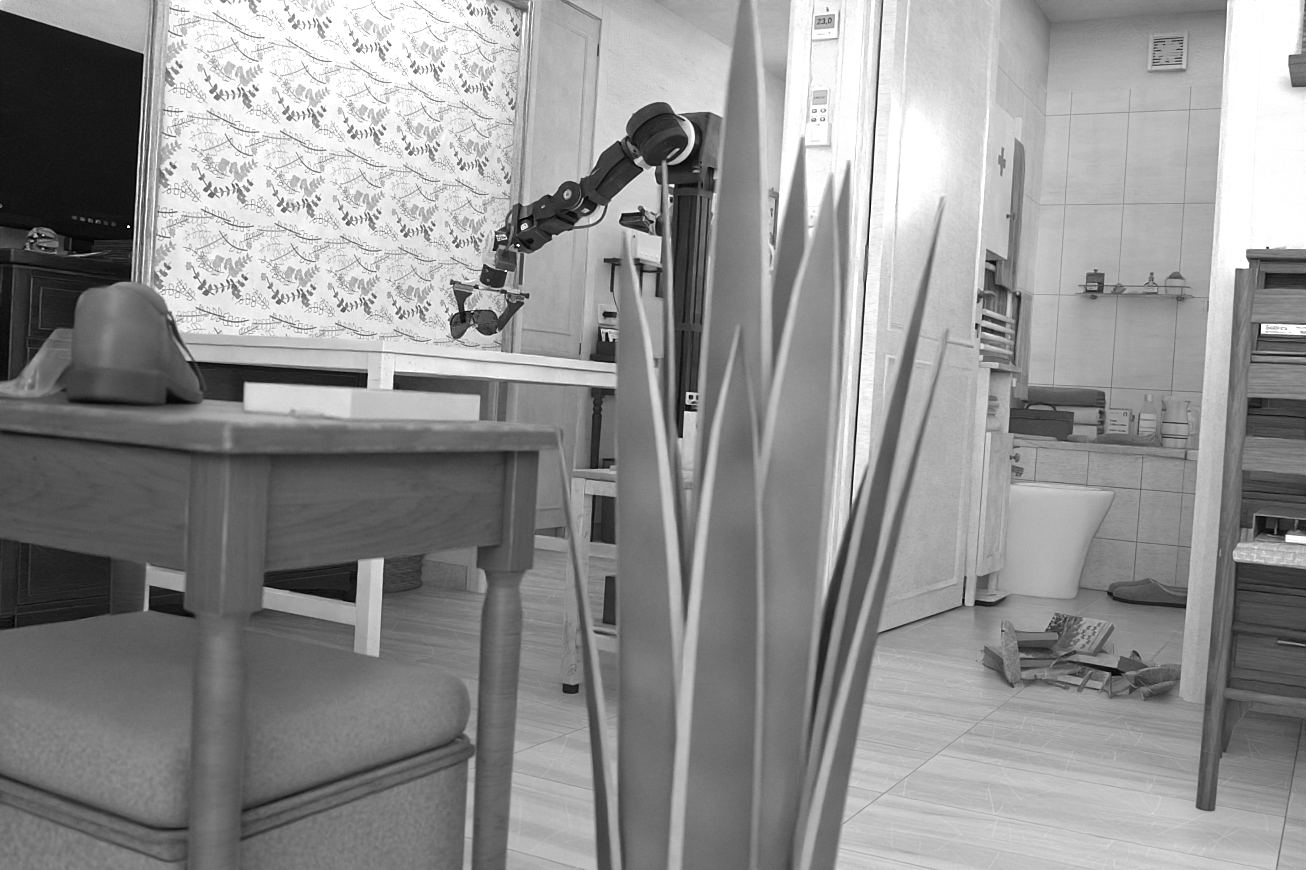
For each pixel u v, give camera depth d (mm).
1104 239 5533
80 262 2698
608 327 5501
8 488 958
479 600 3796
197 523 853
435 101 3407
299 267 3028
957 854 1829
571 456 5371
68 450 923
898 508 758
